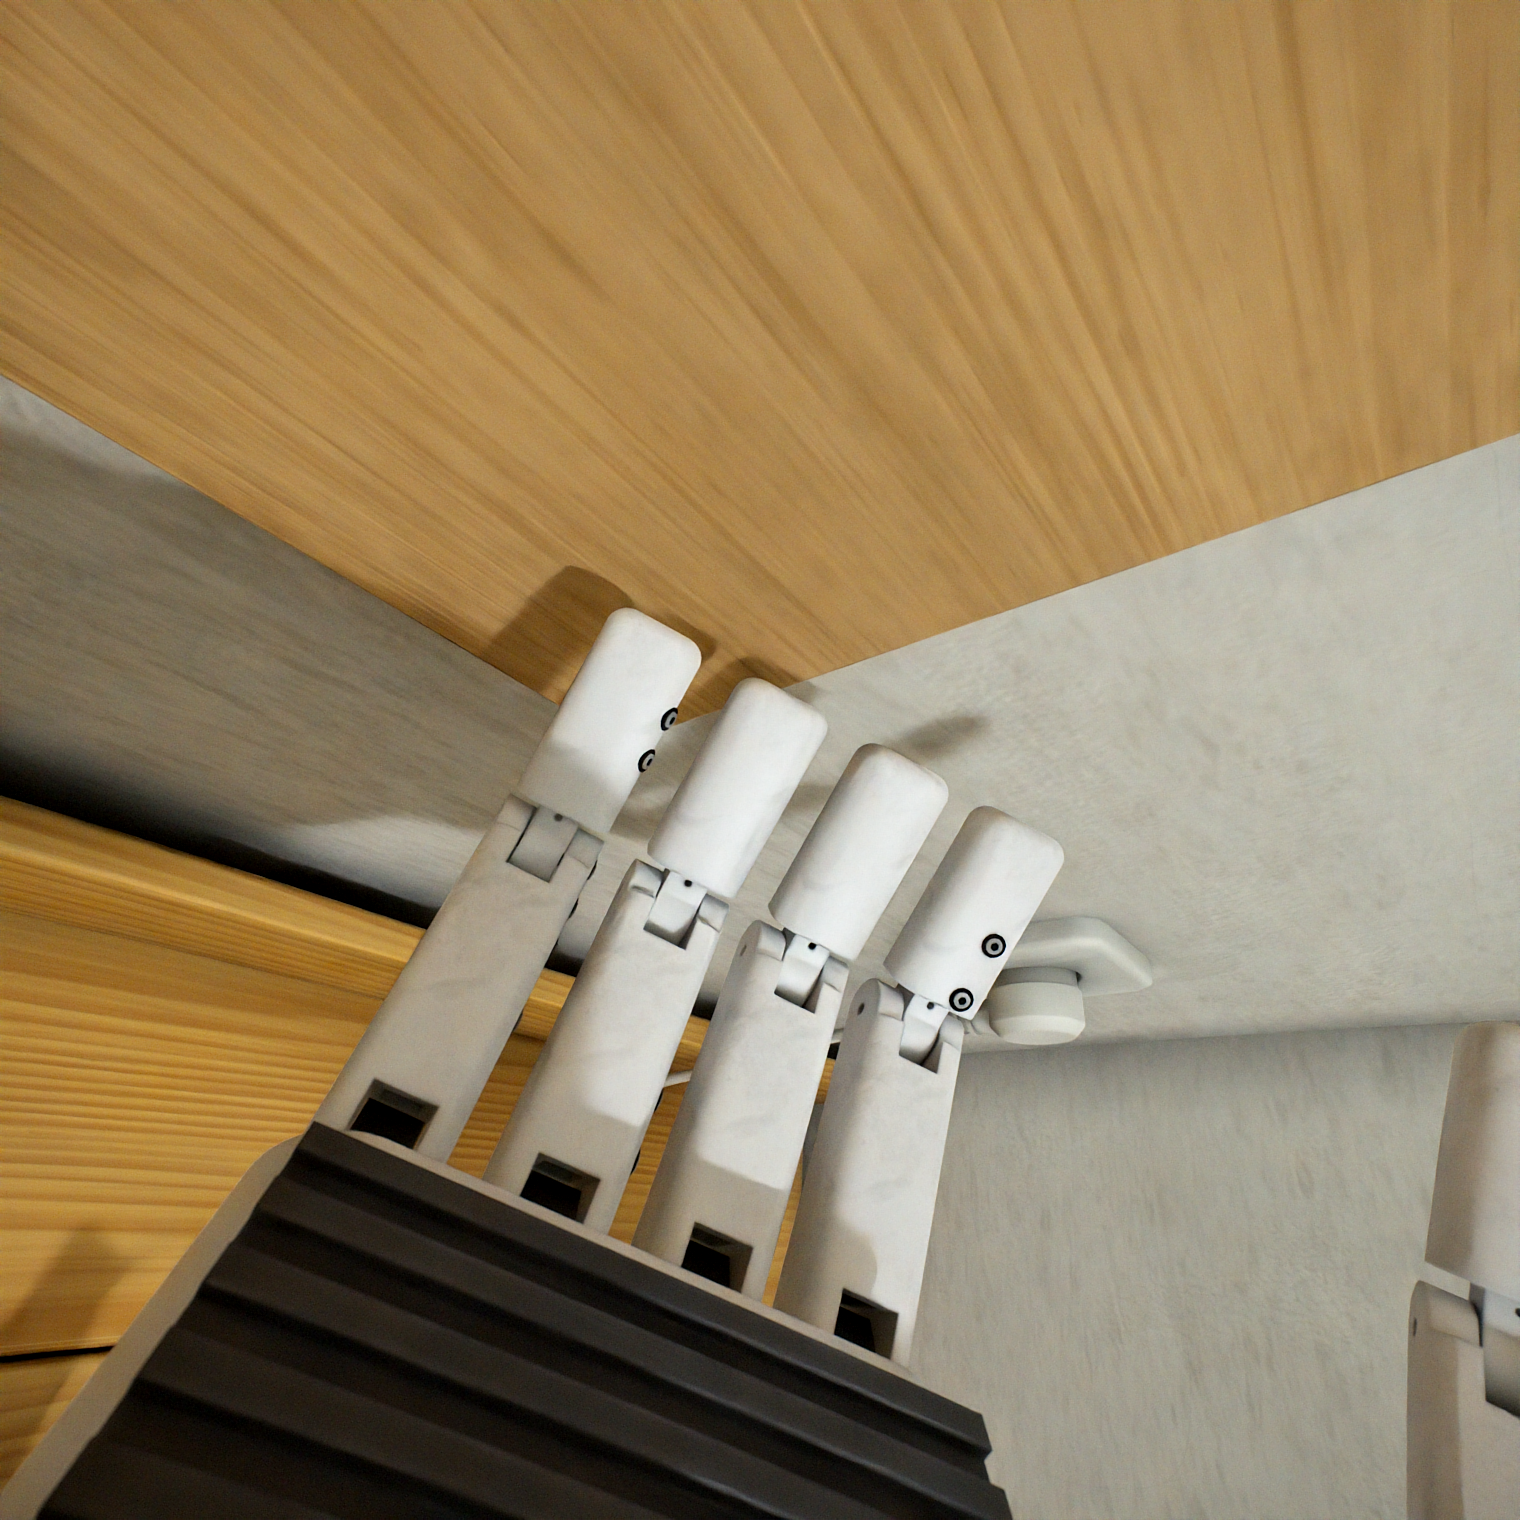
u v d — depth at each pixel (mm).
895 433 124
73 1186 301
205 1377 59
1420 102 87
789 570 151
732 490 135
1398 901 311
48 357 121
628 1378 76
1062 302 106
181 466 137
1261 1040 496
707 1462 72
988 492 133
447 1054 103
